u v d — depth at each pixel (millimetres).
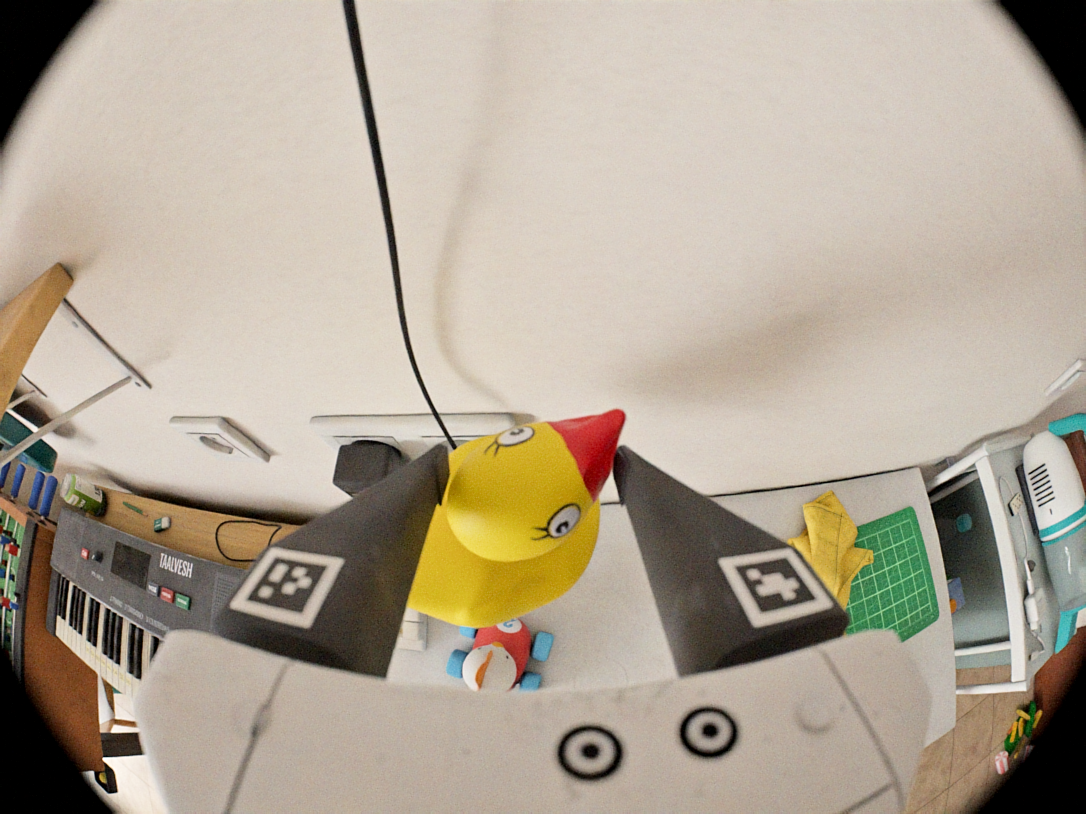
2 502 331
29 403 240
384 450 266
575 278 163
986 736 493
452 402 248
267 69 75
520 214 135
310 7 62
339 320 179
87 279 121
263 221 124
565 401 249
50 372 188
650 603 375
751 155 109
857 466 400
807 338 194
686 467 356
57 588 306
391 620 74
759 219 132
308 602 56
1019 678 163
